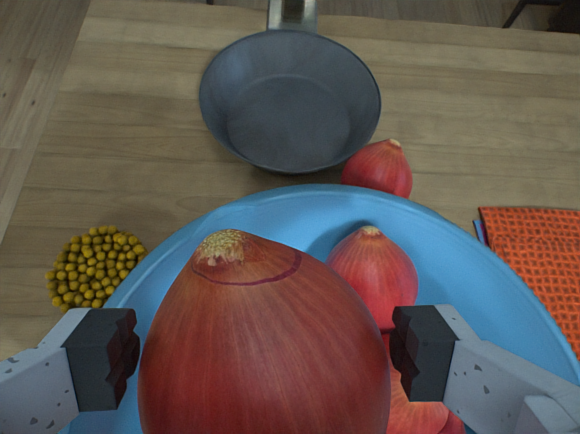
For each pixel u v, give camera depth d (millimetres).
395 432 222
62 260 338
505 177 443
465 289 276
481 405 80
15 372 70
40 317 341
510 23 1869
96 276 332
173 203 398
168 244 240
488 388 78
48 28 1717
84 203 391
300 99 469
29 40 1678
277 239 294
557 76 521
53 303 320
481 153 456
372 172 347
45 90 1569
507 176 444
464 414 85
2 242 368
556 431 60
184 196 403
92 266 338
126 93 455
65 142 420
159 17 514
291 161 429
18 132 1474
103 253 342
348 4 1936
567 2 1681
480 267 259
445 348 84
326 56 460
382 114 470
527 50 539
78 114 437
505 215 412
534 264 377
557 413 64
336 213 278
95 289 331
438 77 504
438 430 229
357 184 354
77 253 349
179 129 439
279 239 294
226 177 416
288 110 460
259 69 469
